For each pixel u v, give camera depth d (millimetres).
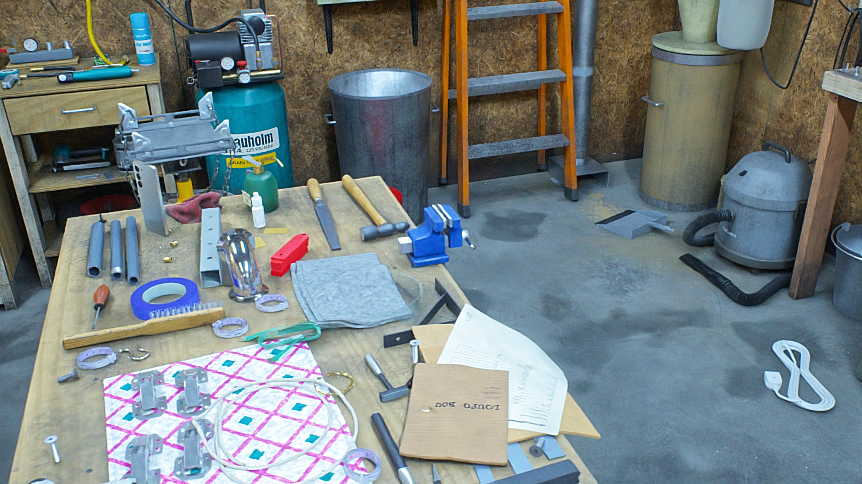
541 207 3781
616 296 3029
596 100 4102
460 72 3485
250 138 3158
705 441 2290
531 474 1027
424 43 3691
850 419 2364
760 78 3532
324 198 1912
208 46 3127
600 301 2999
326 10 3474
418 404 1183
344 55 3600
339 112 3372
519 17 3780
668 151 3613
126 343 1366
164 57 3368
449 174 4023
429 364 1257
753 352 2682
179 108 3476
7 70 2990
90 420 1183
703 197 3676
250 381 1254
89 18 2926
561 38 3601
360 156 3404
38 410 1206
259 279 1492
